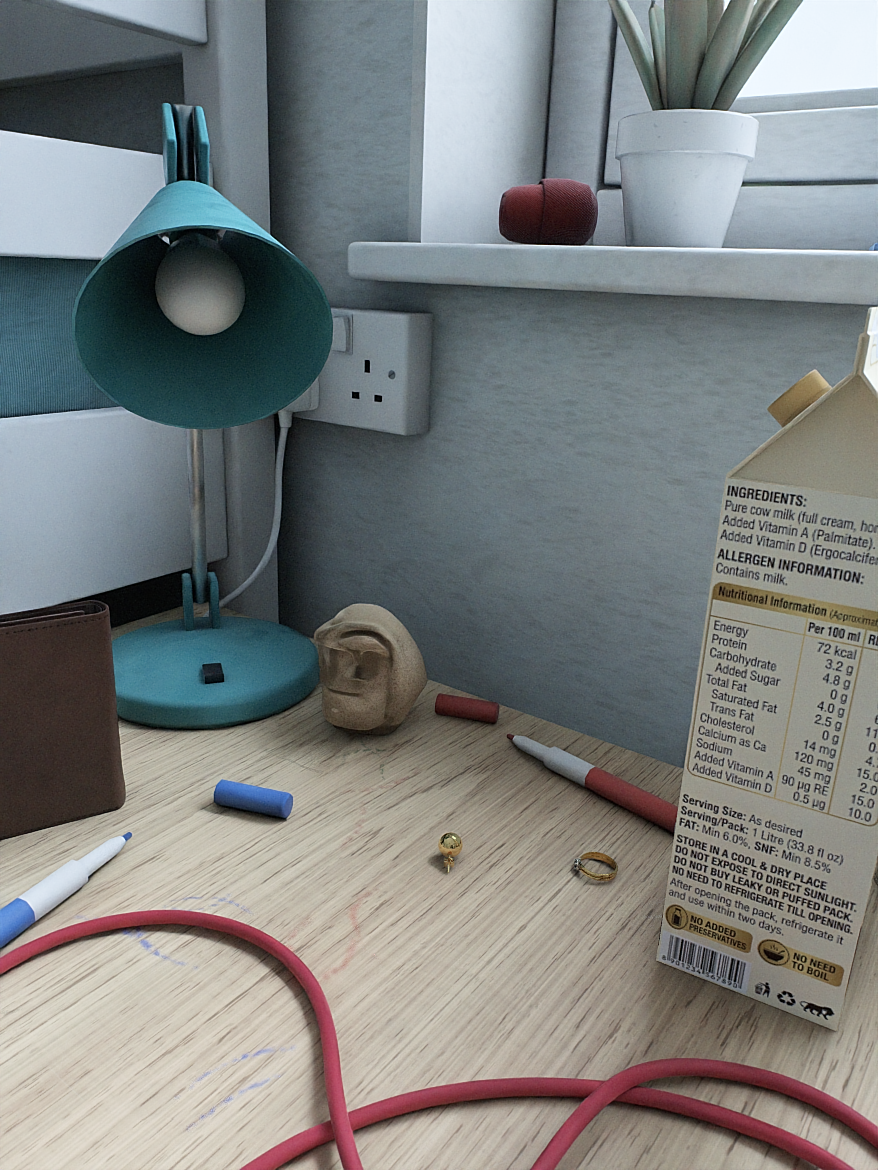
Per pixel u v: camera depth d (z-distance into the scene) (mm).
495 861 442
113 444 639
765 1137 299
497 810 484
